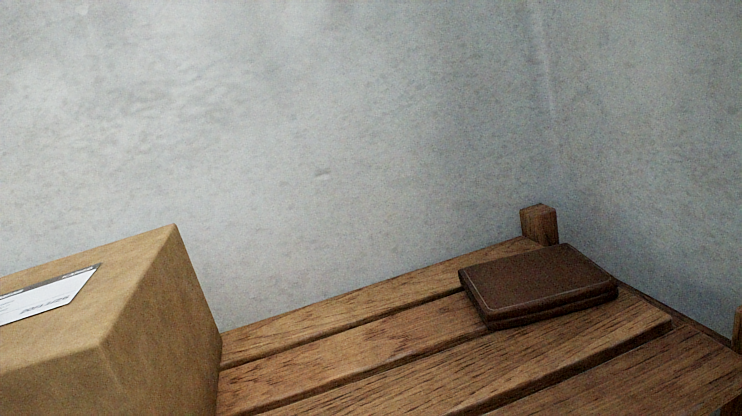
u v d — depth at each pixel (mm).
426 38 420
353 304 424
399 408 277
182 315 306
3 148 361
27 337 201
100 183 388
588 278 334
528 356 293
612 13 339
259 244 435
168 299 288
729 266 295
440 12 416
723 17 246
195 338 320
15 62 346
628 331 288
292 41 395
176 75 380
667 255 357
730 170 275
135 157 390
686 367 241
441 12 417
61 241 392
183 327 299
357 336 369
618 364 262
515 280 359
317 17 394
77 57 358
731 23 242
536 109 463
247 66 392
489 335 327
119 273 269
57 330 201
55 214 385
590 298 323
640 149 356
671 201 337
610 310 315
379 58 415
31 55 348
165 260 311
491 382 279
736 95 255
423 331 353
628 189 384
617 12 333
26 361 176
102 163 384
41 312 232
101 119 375
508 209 486
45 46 349
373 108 426
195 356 305
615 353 283
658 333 289
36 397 179
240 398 325
